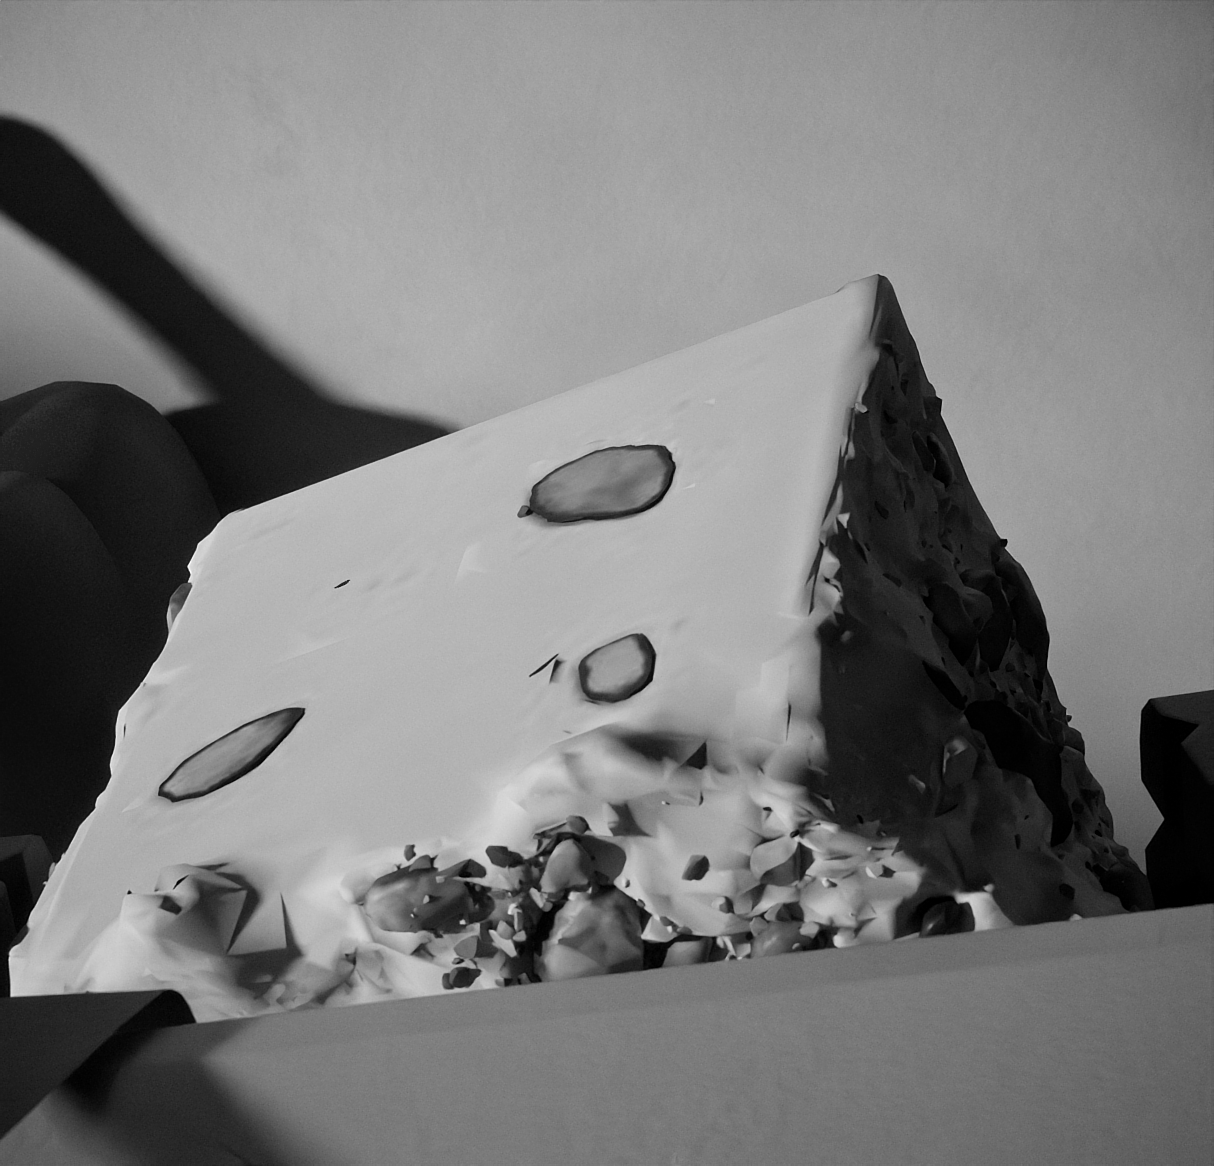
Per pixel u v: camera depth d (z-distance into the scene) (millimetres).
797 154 236
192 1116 90
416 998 99
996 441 246
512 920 120
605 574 137
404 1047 93
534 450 158
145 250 252
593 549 141
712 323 246
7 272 255
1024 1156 81
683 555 134
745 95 235
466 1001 97
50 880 137
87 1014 98
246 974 123
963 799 120
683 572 133
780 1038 90
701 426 149
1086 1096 84
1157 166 231
